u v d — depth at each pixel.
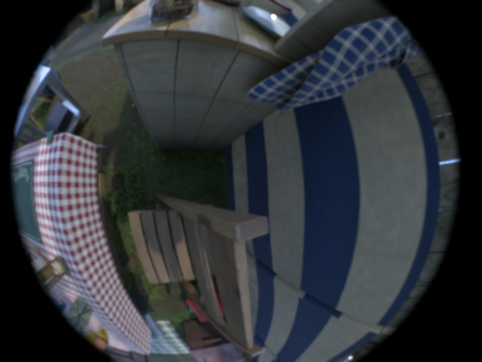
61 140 0.105
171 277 0.421
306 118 0.341
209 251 0.505
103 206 0.460
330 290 0.232
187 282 0.459
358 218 0.209
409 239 0.077
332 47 0.097
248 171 0.688
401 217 0.110
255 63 0.222
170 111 0.388
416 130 0.073
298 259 0.372
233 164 0.864
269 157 0.524
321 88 0.191
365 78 0.151
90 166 0.216
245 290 0.148
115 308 0.128
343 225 0.244
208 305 0.259
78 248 0.118
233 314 0.164
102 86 0.618
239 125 0.571
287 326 0.369
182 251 0.460
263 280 0.607
